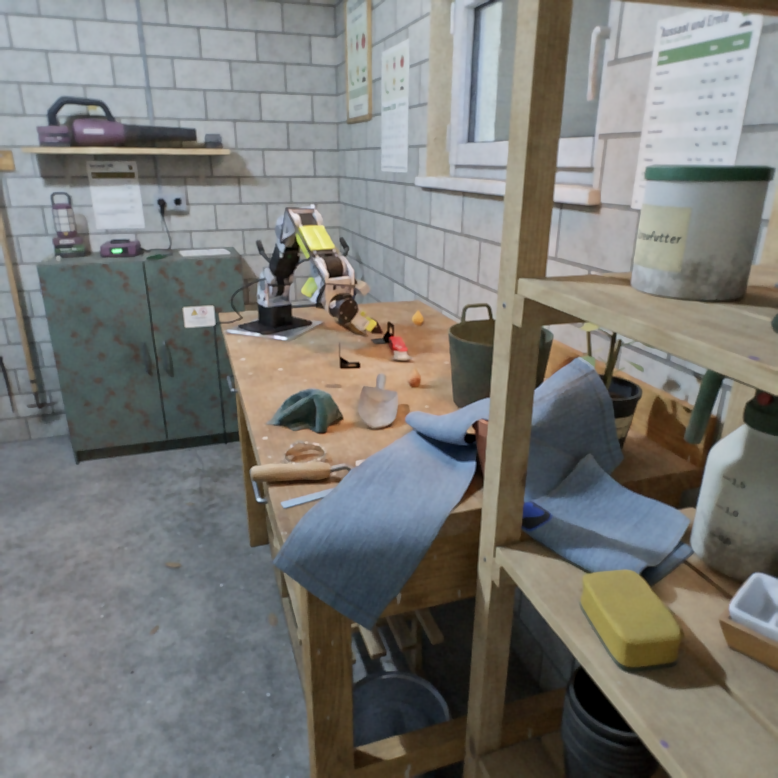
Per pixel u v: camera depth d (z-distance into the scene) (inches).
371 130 98.26
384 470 37.04
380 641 57.22
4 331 111.67
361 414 45.15
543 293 24.33
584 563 28.80
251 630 71.71
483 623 33.30
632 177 43.06
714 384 29.67
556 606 26.83
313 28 110.76
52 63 100.41
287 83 112.49
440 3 72.25
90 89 103.26
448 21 73.22
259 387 52.34
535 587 28.02
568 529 30.29
